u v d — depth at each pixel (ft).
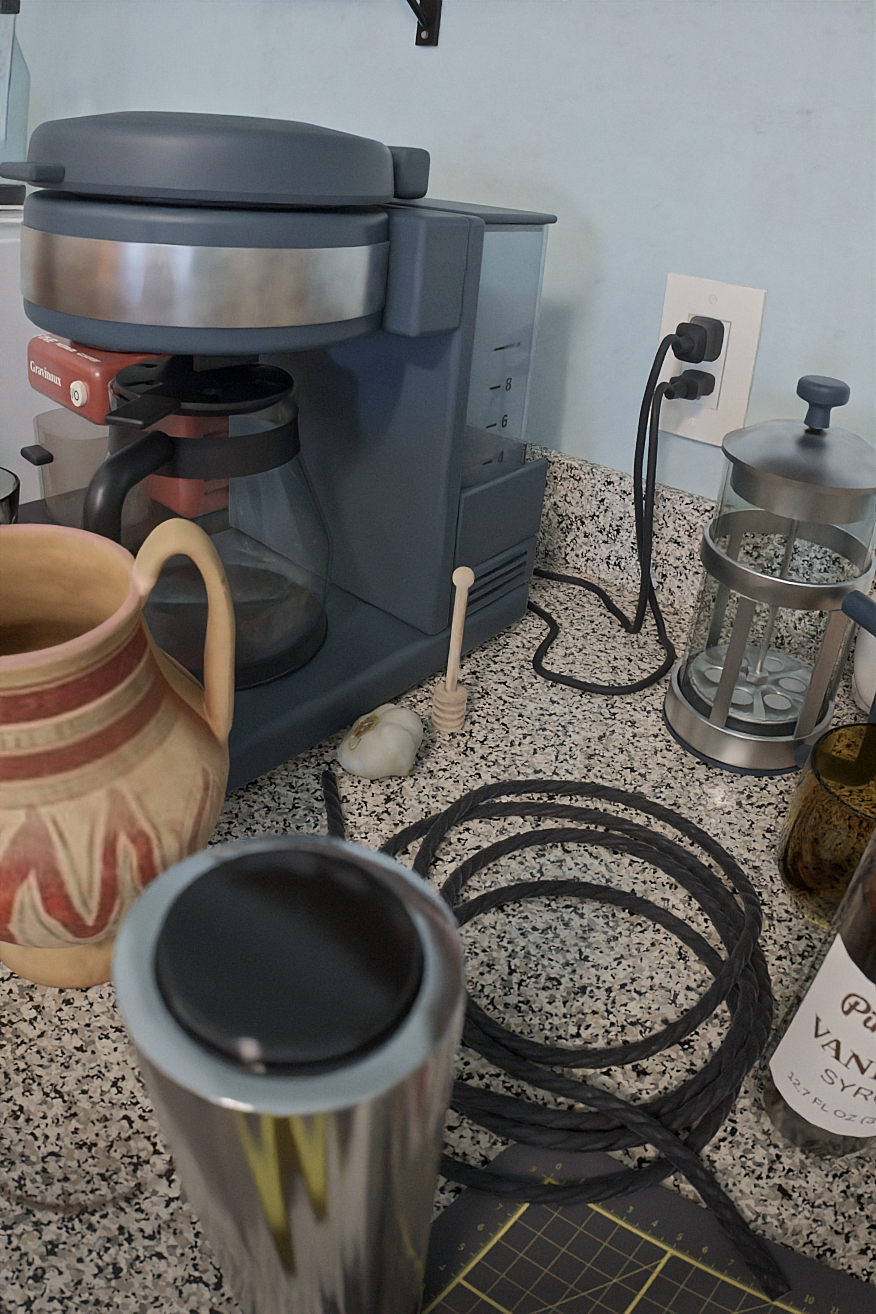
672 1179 0.655
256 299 1.132
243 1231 0.270
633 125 2.045
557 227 2.214
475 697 1.626
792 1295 0.489
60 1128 0.613
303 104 2.748
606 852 1.218
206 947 0.292
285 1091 0.241
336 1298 0.300
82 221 1.071
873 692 1.441
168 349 1.108
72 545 0.952
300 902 0.328
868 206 1.730
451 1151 0.686
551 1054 0.815
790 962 0.989
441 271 1.390
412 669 1.566
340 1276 0.289
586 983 0.954
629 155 2.063
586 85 2.108
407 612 1.633
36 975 0.807
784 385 1.897
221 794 0.870
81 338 1.111
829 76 1.740
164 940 0.291
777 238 1.865
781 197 1.847
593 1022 0.888
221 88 3.017
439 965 0.316
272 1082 0.244
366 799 1.292
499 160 2.299
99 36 3.571
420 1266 0.364
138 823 0.741
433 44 2.359
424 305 1.372
